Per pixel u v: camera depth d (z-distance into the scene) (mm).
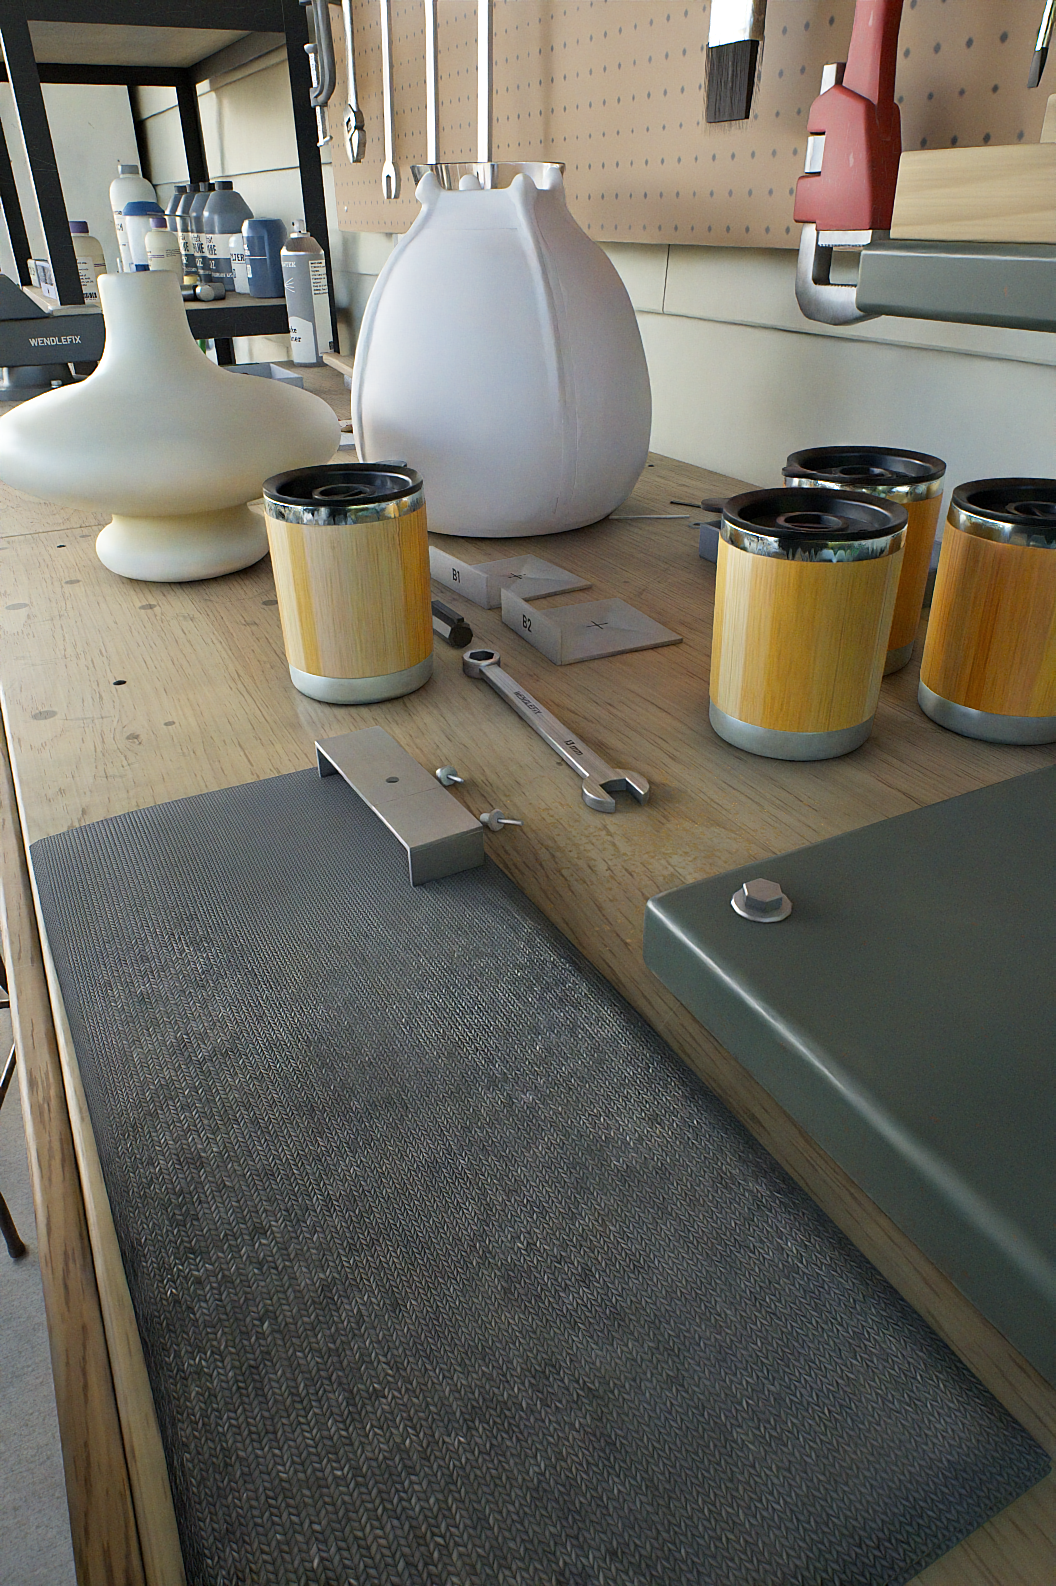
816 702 456
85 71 2235
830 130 663
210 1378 226
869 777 462
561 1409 215
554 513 772
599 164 995
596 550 769
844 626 439
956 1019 282
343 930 361
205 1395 223
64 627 645
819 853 354
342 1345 230
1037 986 293
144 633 633
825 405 891
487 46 1040
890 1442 209
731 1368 222
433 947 350
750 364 966
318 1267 248
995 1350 232
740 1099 298
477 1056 305
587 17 957
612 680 560
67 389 677
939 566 486
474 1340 230
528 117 1086
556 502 766
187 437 618
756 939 314
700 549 745
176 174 2816
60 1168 281
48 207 1586
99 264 1711
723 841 418
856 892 334
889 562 434
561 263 717
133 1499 210
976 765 470
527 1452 208
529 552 767
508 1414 215
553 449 737
